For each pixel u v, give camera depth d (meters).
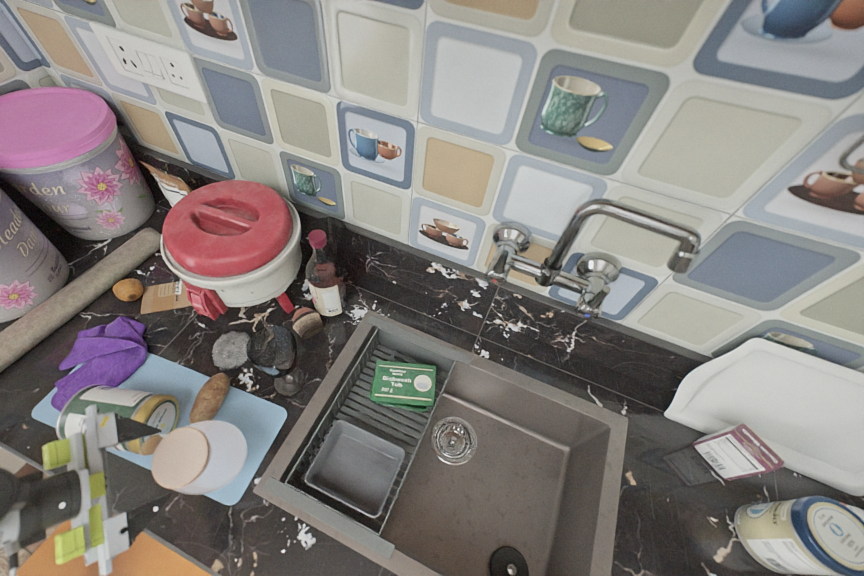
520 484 0.914
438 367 0.924
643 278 0.669
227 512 0.679
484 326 0.923
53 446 0.498
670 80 0.447
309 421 0.774
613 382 0.856
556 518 0.872
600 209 0.524
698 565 0.671
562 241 0.595
